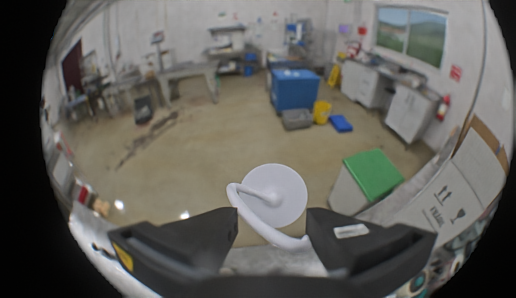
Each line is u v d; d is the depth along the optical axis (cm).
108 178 90.2
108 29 212.2
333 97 318.0
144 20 276.9
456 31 70.8
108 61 266.0
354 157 91.6
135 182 105.6
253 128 213.5
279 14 397.4
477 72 51.8
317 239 7.1
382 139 194.5
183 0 295.8
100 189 69.8
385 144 184.3
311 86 221.5
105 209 53.0
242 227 96.1
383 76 223.1
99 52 225.0
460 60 81.1
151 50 339.8
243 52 377.6
